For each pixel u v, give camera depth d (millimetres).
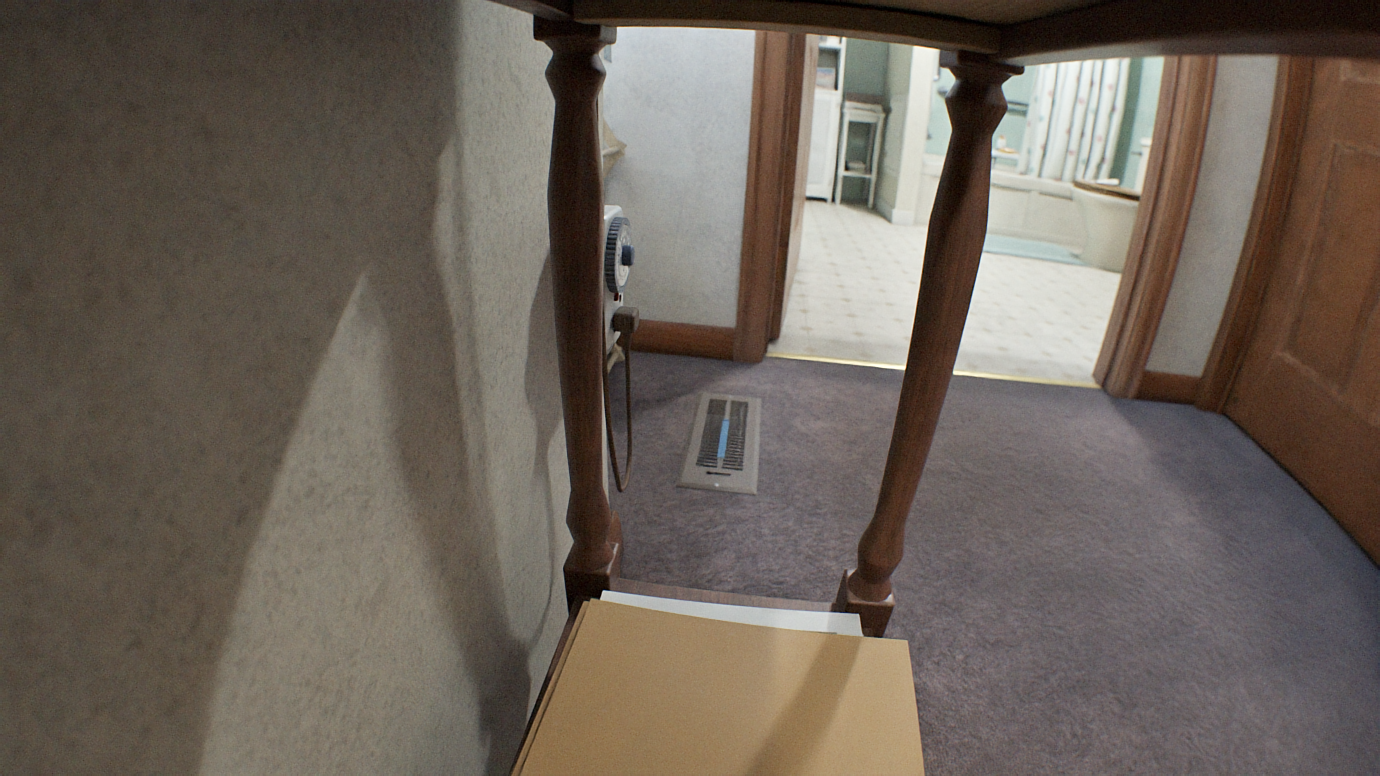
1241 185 1069
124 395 120
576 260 347
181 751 127
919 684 629
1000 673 633
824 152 3626
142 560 125
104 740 99
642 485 989
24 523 87
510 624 436
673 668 356
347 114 204
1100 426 1207
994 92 274
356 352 232
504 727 425
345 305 222
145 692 118
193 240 141
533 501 478
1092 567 794
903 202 3210
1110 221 2563
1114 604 718
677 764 293
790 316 1762
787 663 362
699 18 263
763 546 861
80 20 86
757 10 257
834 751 300
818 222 3133
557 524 550
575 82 303
